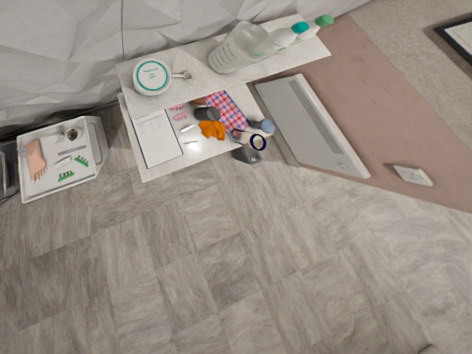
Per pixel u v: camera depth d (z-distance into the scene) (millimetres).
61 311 1251
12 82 505
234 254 1392
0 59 364
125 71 531
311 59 565
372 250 1428
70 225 1425
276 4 548
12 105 704
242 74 539
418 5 757
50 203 1473
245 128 926
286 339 1236
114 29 385
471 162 740
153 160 858
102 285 1306
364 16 919
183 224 1450
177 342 1215
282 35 449
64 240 1391
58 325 1227
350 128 1109
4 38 269
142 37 480
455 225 1505
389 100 916
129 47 509
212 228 1447
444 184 822
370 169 1070
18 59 376
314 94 1225
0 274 1310
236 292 1314
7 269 1321
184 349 1205
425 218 1517
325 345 1232
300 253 1407
